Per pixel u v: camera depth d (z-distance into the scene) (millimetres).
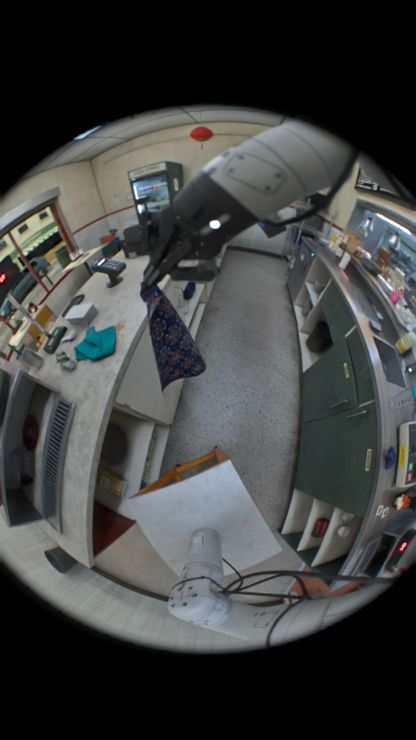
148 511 359
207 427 1281
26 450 310
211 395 1387
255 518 348
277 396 1368
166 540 316
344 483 485
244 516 353
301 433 1221
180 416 1320
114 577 518
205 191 57
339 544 334
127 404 519
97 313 548
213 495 386
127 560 701
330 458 676
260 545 300
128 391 516
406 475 203
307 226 1337
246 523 342
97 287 646
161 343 302
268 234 158
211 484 400
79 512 256
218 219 80
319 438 854
